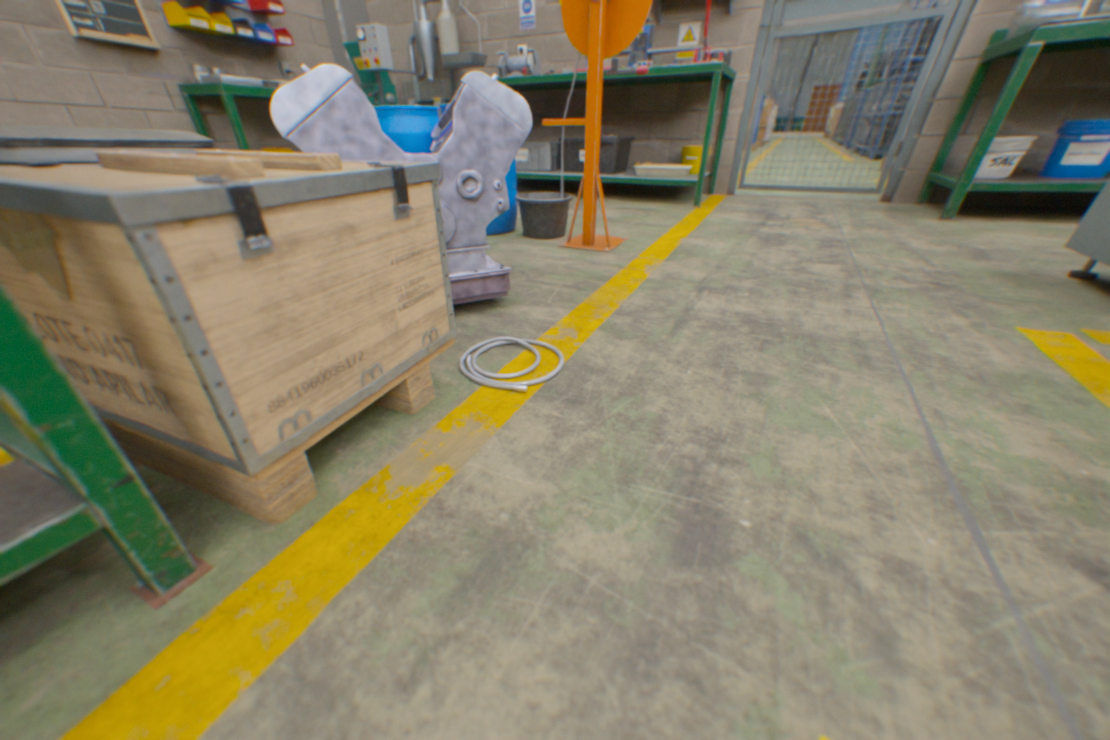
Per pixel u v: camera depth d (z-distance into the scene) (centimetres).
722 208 300.3
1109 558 58.4
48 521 43.7
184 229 44.8
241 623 50.7
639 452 76.3
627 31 167.4
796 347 111.6
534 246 207.5
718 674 45.5
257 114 381.9
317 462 74.7
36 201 44.6
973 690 44.9
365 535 61.2
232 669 46.6
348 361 68.1
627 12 164.8
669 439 79.4
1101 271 162.7
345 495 68.0
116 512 47.5
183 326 46.2
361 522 63.2
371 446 78.4
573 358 107.3
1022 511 64.8
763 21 303.2
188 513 65.3
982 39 263.6
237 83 321.6
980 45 264.9
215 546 60.1
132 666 47.5
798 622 50.1
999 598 53.2
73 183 46.6
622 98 361.3
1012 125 272.8
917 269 170.0
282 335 56.9
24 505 45.0
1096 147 228.5
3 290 37.6
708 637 48.7
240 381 53.0
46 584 56.2
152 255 42.7
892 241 210.7
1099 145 227.7
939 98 280.7
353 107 107.2
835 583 54.3
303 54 405.3
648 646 47.9
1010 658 47.6
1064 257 179.6
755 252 195.4
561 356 105.6
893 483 69.3
